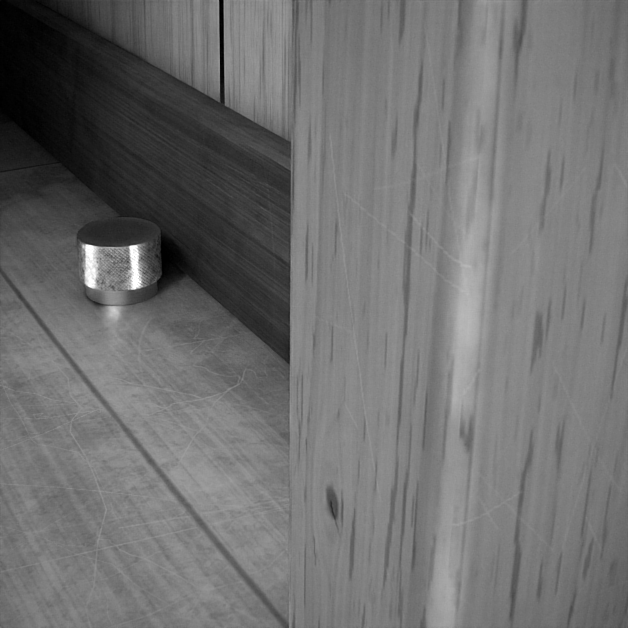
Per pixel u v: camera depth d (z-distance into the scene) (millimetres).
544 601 194
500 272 162
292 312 208
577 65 155
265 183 399
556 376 175
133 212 517
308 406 209
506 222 159
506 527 182
